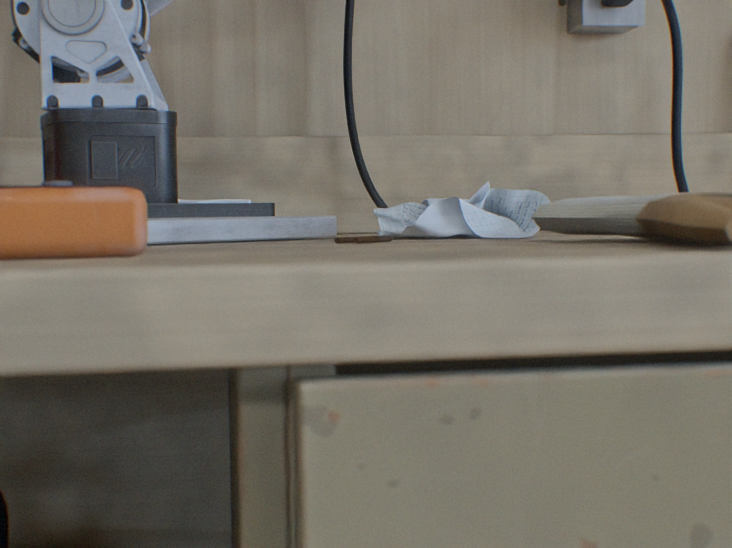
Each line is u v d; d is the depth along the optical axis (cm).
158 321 35.9
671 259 38.4
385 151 96.8
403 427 37.4
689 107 103.1
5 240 43.1
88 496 95.2
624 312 38.2
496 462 37.9
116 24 72.1
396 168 97.0
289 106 97.8
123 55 72.2
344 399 37.1
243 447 38.6
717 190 101.4
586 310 38.0
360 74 98.5
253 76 97.2
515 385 37.9
